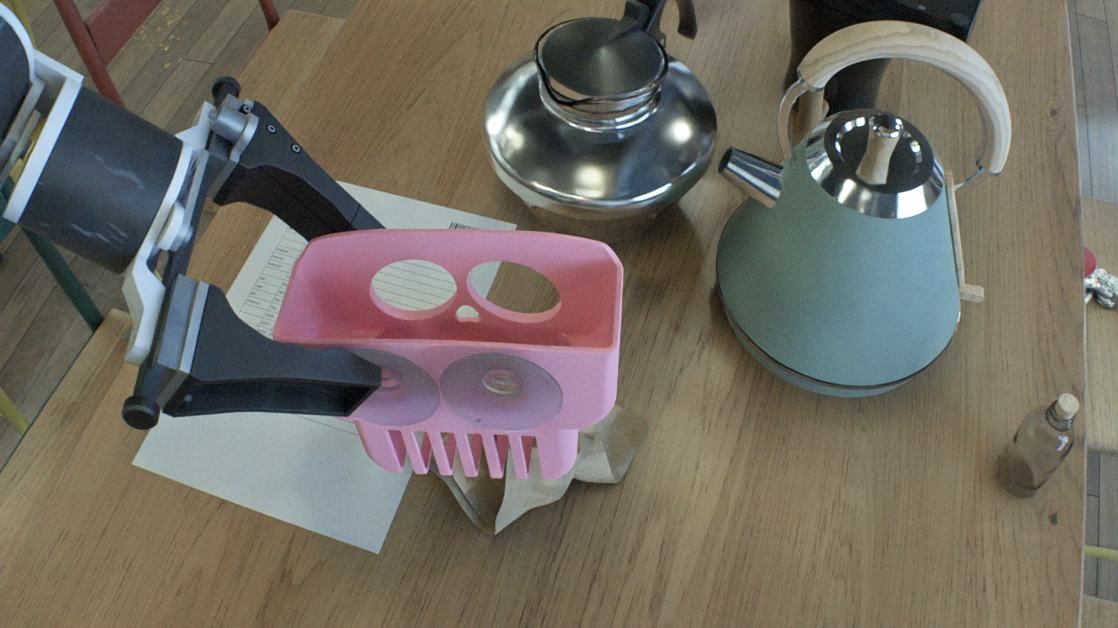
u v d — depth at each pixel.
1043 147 0.907
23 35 0.334
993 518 0.689
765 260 0.721
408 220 0.842
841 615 0.650
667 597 0.657
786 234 0.700
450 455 0.482
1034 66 0.977
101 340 1.120
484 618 0.648
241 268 0.812
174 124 1.987
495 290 0.801
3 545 0.967
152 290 0.343
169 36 2.155
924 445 0.724
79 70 2.095
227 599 0.650
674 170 0.747
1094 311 1.159
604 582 0.663
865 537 0.682
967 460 0.716
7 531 0.977
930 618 0.647
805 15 0.815
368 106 0.923
